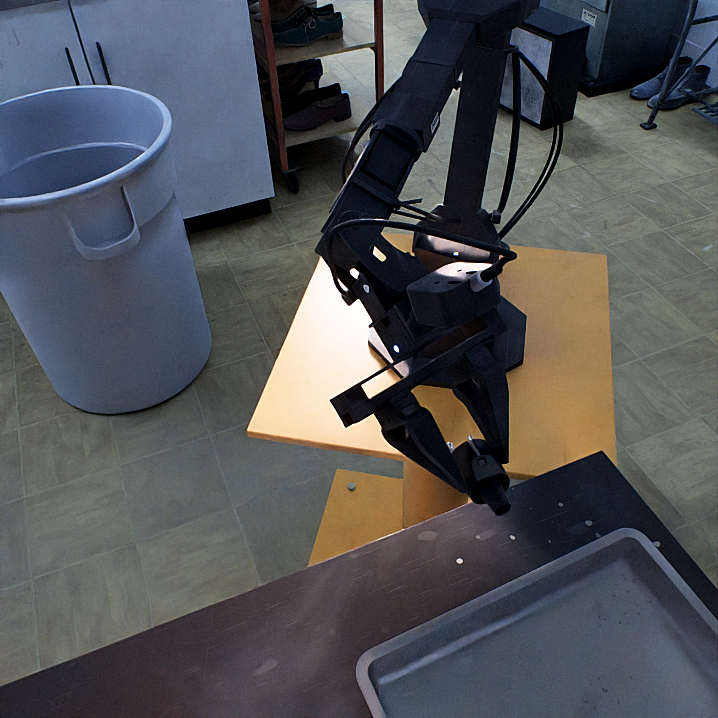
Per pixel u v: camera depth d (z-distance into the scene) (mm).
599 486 655
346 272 553
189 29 1943
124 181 1418
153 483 1703
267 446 1771
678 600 542
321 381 870
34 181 1790
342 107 2564
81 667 552
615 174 2636
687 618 537
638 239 2337
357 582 596
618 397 1842
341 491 1650
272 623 573
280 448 1763
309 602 585
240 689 536
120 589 1506
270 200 2594
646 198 2512
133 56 1932
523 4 598
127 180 1424
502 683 528
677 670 529
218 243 2411
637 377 1890
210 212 2430
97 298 1569
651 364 1923
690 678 524
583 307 950
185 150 2179
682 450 1711
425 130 553
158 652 559
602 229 2385
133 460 1755
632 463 1690
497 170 2686
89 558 1563
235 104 2143
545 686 525
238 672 545
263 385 1923
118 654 559
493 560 606
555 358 883
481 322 543
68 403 1903
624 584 581
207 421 1838
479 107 729
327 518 1599
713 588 579
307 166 2762
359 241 505
